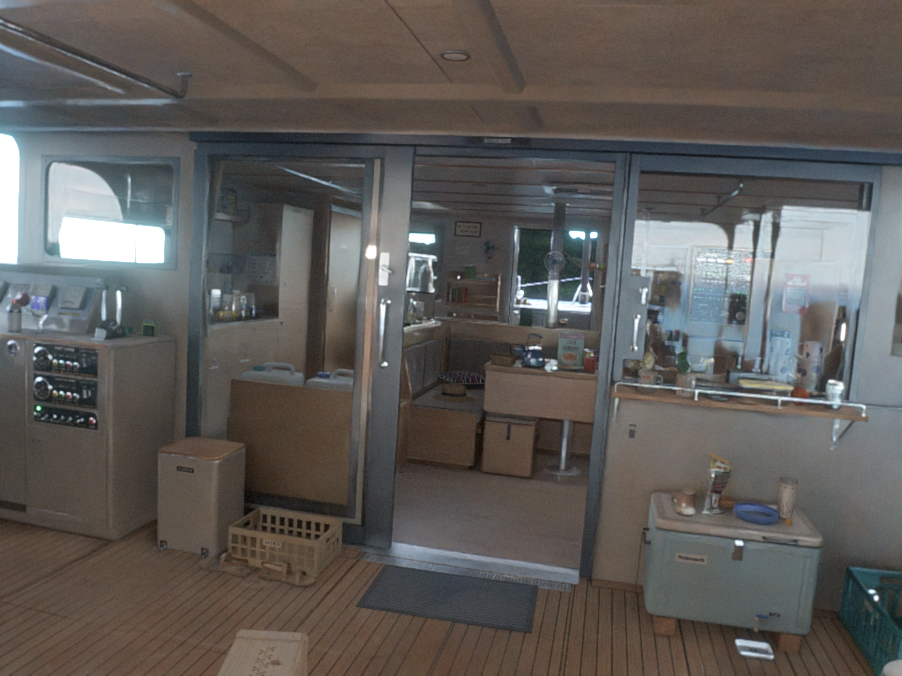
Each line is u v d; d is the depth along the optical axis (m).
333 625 2.704
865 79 2.050
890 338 2.927
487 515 4.076
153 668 2.315
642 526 3.224
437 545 3.580
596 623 2.855
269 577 3.046
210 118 3.348
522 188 5.179
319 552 3.118
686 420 3.142
